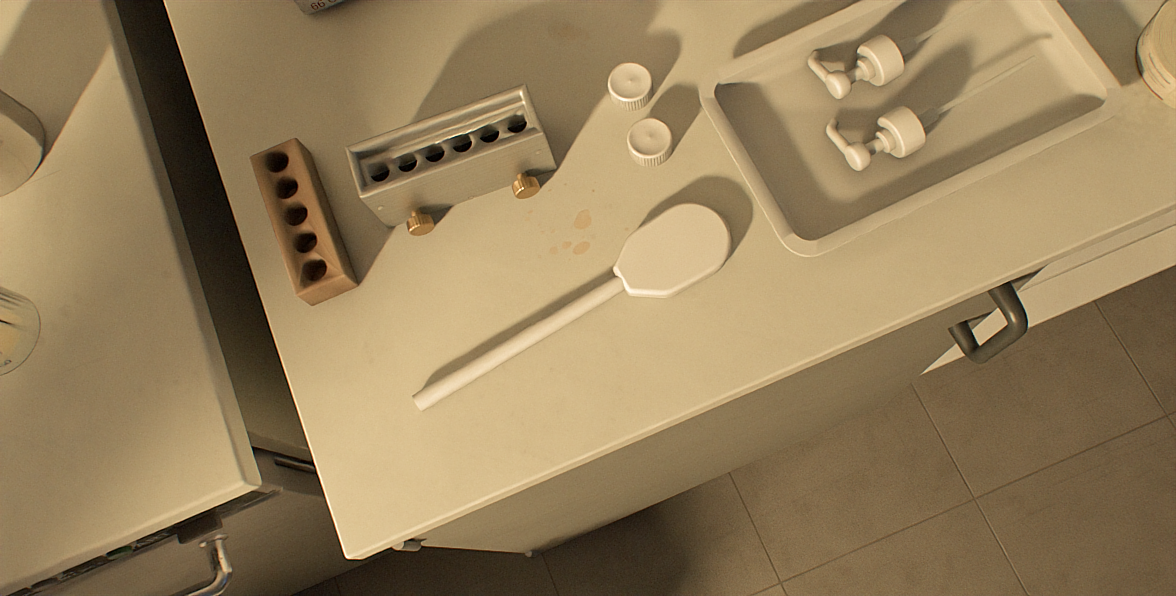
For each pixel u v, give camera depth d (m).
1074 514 1.448
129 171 0.761
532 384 0.675
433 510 0.657
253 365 0.803
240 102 0.768
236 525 0.864
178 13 0.800
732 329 0.671
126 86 0.786
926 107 0.698
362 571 1.540
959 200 0.680
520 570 1.514
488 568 1.520
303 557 1.160
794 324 0.667
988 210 0.675
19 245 0.753
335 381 0.691
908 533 1.466
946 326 0.863
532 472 0.657
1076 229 0.664
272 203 0.705
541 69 0.747
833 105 0.707
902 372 1.085
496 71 0.751
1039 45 0.702
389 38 0.770
